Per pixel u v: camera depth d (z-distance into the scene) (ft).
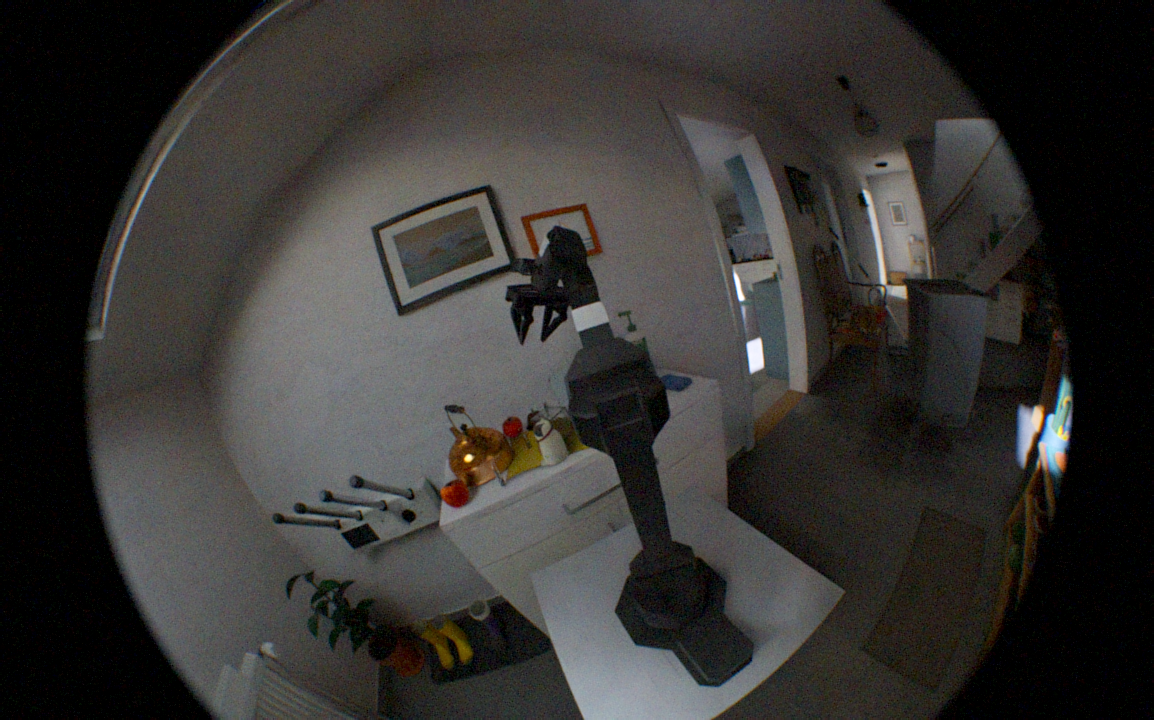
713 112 3.354
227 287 1.400
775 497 3.712
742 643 0.800
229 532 1.177
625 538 1.955
